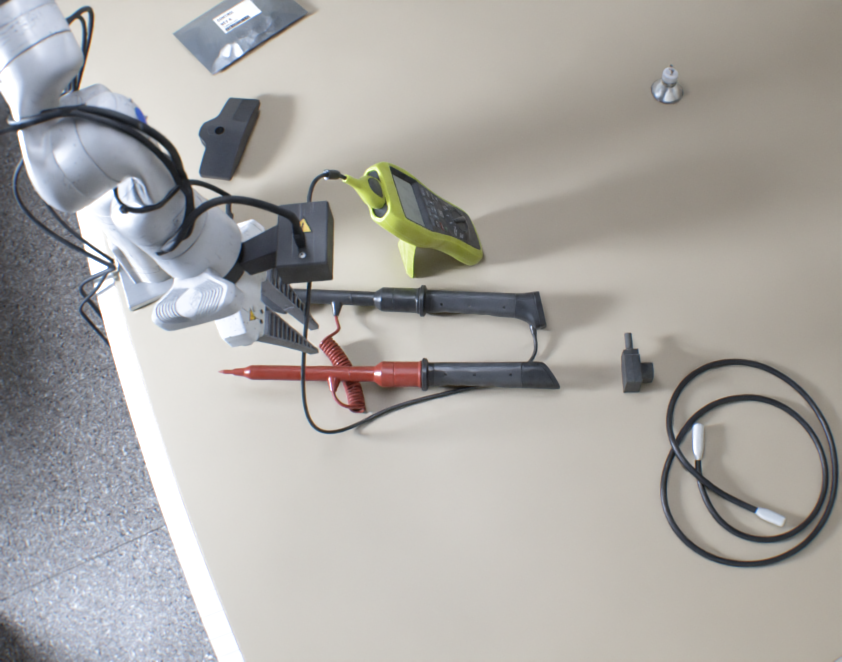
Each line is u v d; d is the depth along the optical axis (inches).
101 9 57.45
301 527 40.24
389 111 51.98
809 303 45.45
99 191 25.59
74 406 72.72
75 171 24.68
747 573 38.73
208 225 29.36
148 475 69.77
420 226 41.38
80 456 70.48
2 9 23.22
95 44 55.75
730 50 54.12
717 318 45.16
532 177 49.53
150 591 64.96
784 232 47.59
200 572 39.21
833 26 55.32
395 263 47.03
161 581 65.39
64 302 77.77
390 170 41.91
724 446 41.82
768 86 52.68
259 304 32.82
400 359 44.38
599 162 49.96
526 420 42.73
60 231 81.61
